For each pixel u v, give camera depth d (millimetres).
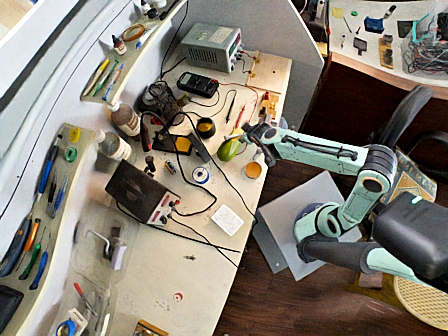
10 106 171
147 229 765
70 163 479
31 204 458
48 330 580
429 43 718
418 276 162
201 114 876
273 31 790
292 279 1300
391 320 1094
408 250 140
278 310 1242
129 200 645
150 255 735
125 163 684
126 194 652
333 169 363
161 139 803
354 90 941
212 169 802
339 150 331
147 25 628
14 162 191
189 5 758
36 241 428
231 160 804
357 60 824
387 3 993
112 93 544
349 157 323
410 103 574
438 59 787
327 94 1073
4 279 407
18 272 408
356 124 1191
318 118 1321
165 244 742
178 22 875
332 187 854
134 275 717
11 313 373
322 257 446
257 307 1269
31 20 159
